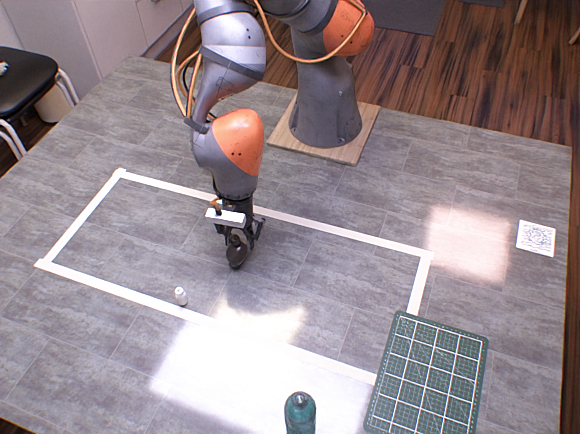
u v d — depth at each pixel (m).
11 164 2.616
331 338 1.175
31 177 1.551
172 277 1.299
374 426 1.042
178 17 3.225
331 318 1.209
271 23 3.442
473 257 1.309
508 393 1.080
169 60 3.191
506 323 1.186
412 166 1.530
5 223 1.434
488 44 3.196
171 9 3.129
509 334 1.168
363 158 1.560
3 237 1.402
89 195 1.495
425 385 1.094
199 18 1.031
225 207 1.174
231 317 1.219
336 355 1.148
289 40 3.297
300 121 1.564
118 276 1.306
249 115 1.079
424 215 1.405
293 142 1.596
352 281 1.274
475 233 1.359
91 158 1.598
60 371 1.144
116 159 1.592
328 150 1.567
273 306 1.235
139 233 1.396
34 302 1.263
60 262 1.340
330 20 1.230
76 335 1.201
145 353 1.166
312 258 1.323
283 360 1.144
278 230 1.387
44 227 1.420
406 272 1.286
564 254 1.306
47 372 1.143
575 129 2.655
